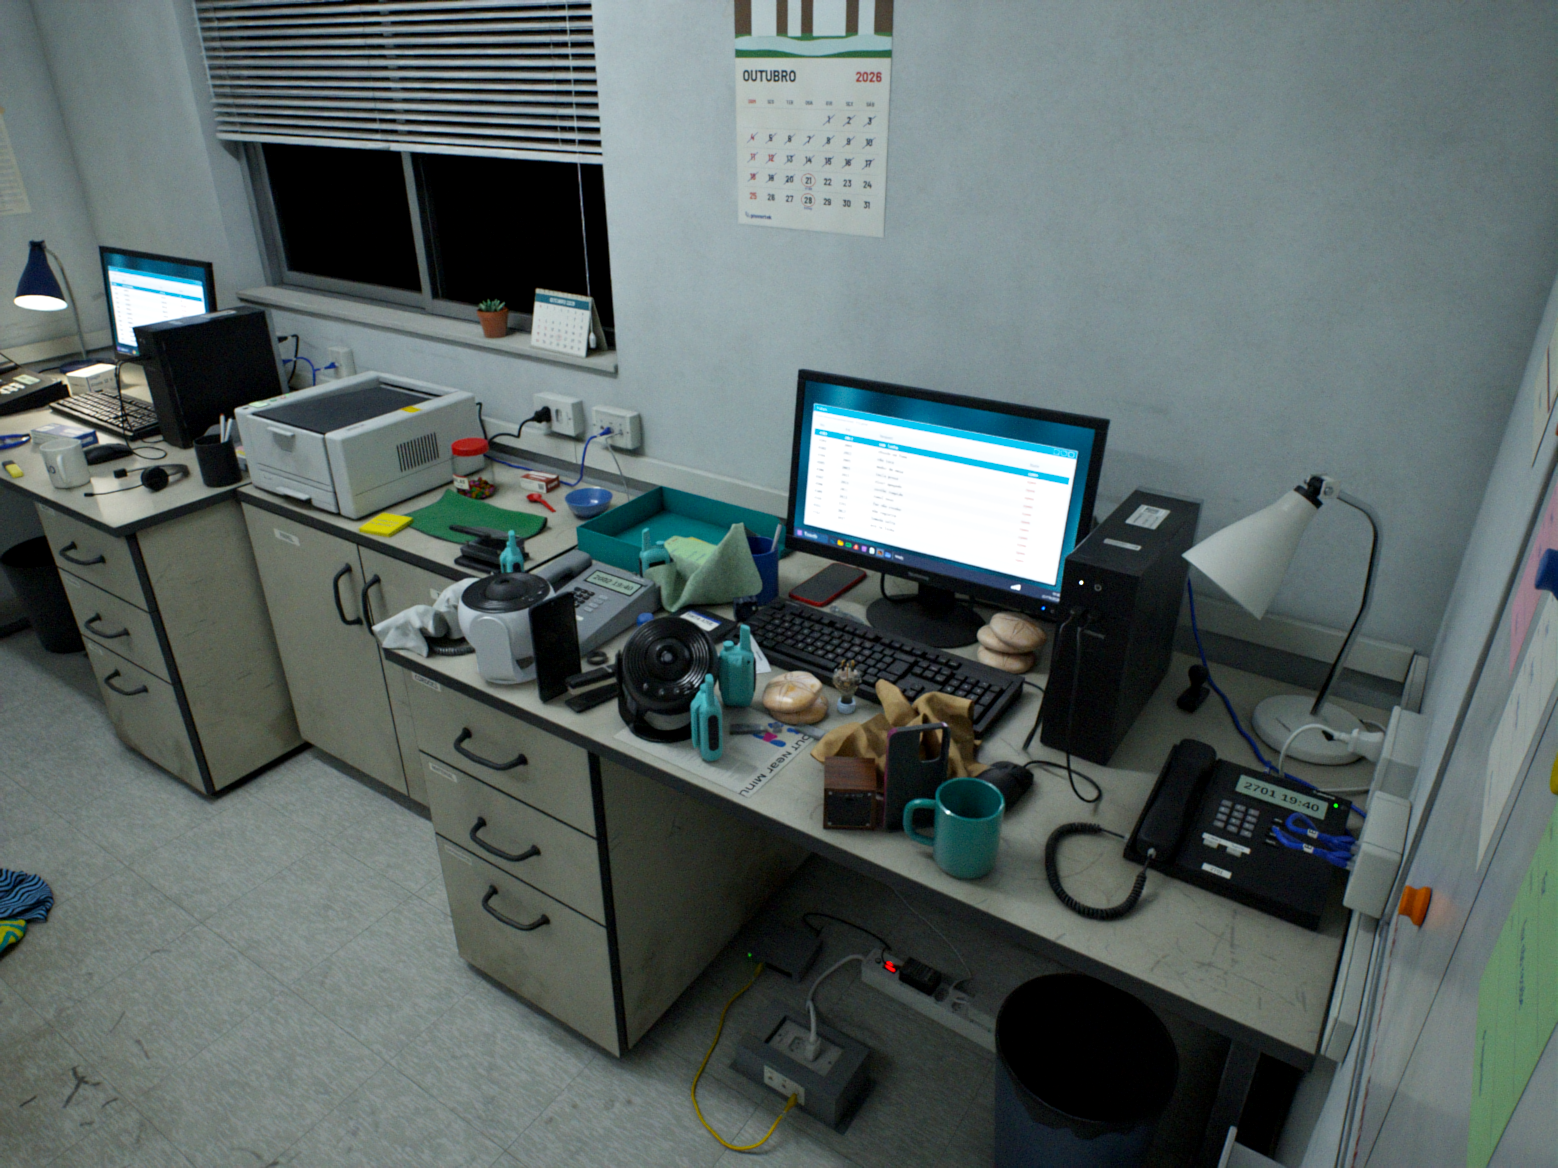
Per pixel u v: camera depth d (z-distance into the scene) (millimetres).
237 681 2442
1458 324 1330
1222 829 1227
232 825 2405
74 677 2978
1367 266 1362
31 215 3047
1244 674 1605
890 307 1774
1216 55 1366
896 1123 1733
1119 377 1601
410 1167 1664
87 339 3239
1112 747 1400
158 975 2012
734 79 1773
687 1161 1674
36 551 3127
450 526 1901
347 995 1970
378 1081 1804
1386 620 1517
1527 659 499
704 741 1381
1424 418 1392
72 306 3113
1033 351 1662
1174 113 1420
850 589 1862
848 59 1647
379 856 2312
